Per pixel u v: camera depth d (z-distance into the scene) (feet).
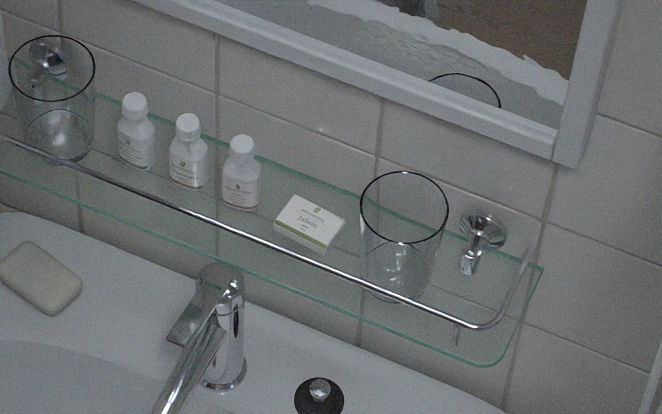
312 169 5.659
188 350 5.764
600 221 5.267
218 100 5.610
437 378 6.208
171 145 5.416
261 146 5.683
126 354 6.149
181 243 5.413
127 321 6.220
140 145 5.448
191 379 5.728
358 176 5.587
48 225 6.426
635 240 5.264
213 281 5.698
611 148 5.027
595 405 5.935
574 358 5.799
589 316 5.609
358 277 5.230
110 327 6.205
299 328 6.231
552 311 5.669
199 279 5.730
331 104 5.393
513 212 5.402
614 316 5.558
